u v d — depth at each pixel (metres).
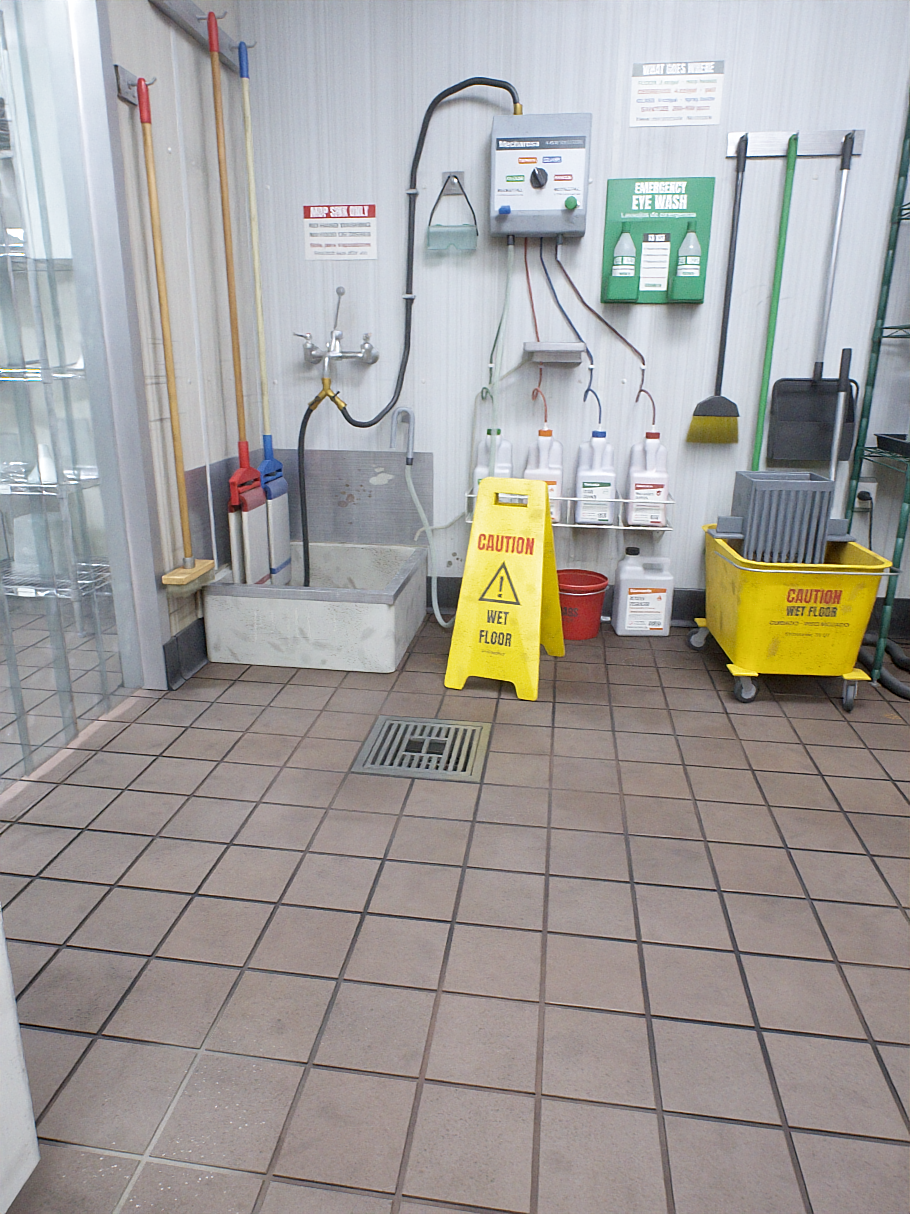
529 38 2.399
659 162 2.447
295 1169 0.939
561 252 2.562
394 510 2.895
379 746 1.974
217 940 1.308
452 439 2.791
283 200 2.638
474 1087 1.052
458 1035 1.129
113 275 1.943
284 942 1.305
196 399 2.374
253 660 2.458
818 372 2.494
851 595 2.074
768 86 2.347
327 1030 1.135
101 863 1.502
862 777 1.835
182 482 2.184
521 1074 1.068
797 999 1.196
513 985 1.219
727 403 2.555
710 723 2.100
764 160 2.405
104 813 1.665
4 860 1.507
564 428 2.725
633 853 1.547
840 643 2.127
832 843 1.583
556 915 1.374
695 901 1.411
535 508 2.226
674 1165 0.947
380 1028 1.139
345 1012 1.166
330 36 2.474
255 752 1.930
